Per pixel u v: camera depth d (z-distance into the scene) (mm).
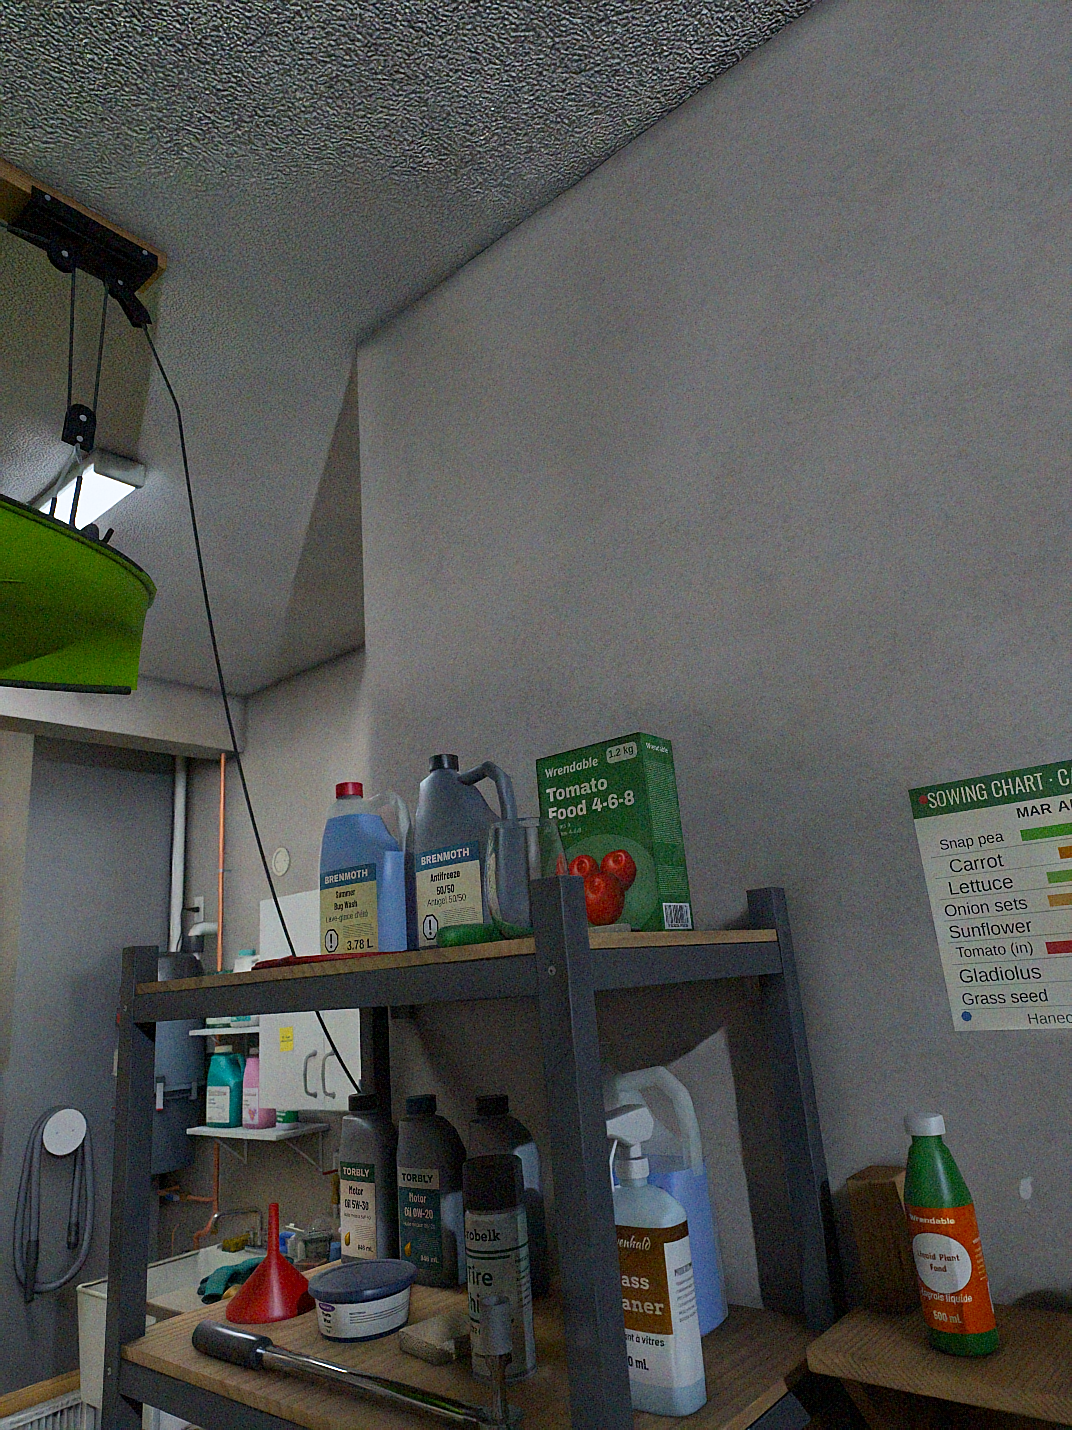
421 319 1851
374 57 1380
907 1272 921
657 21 1360
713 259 1399
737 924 1194
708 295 1394
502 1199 961
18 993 3661
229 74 1388
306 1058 2961
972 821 1031
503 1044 1409
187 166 1534
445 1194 1252
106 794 4127
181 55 1355
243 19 1312
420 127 1498
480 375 1705
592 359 1528
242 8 1297
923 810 1067
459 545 1664
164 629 3388
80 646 1401
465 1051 1456
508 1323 816
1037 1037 957
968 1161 979
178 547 2795
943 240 1168
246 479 2462
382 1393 878
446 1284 1224
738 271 1366
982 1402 752
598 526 1459
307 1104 2976
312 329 1930
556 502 1527
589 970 798
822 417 1236
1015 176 1122
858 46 1296
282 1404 915
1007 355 1092
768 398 1296
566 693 1444
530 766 1467
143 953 1248
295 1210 3406
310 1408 897
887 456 1168
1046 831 982
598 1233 727
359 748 3613
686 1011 1220
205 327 1900
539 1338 1026
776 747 1200
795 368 1276
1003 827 1010
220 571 2971
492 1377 807
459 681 1605
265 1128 3368
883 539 1153
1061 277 1067
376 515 1839
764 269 1336
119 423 2187
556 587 1495
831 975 1105
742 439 1312
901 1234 932
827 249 1274
